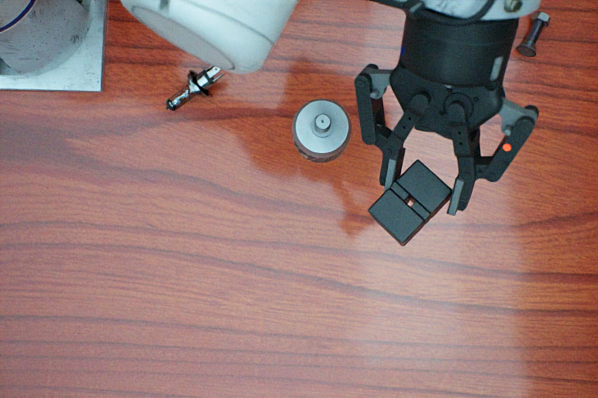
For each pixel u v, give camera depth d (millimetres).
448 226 832
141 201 833
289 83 843
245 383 818
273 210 832
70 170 835
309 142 645
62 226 830
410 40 425
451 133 462
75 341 821
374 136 498
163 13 353
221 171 835
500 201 834
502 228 832
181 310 824
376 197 834
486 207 833
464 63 409
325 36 847
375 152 838
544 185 835
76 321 823
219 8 347
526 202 834
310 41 847
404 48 436
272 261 828
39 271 827
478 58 408
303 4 850
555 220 833
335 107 647
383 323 824
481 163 480
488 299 826
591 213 833
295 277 827
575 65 845
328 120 616
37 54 791
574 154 838
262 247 829
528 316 825
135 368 819
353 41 847
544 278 828
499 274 828
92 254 828
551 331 824
